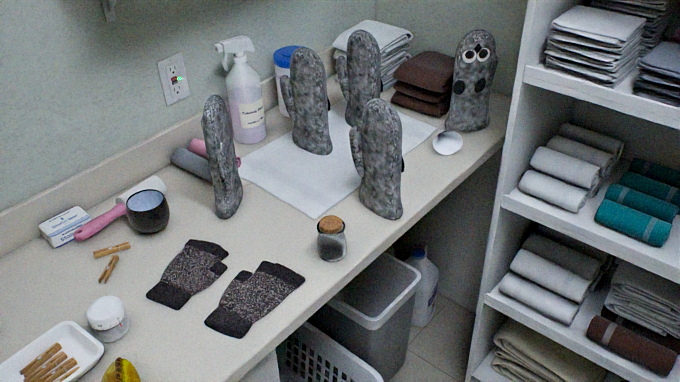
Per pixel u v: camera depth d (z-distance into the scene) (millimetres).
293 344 1959
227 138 1246
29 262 1224
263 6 1551
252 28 1551
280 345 2014
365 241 1248
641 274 1493
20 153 1202
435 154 1497
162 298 1125
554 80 1223
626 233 1348
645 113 1135
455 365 2066
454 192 2014
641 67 1151
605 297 1677
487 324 1812
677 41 1260
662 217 1352
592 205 1449
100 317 1025
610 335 1501
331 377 1879
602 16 1238
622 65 1200
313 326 1874
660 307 1444
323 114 1431
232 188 1304
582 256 1626
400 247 2349
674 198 1388
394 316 1797
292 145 1541
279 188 1395
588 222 1400
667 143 1509
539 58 1297
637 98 1131
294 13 1649
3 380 990
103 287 1163
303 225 1294
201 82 1489
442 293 2316
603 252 1645
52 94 1206
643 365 1478
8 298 1147
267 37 1604
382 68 1712
